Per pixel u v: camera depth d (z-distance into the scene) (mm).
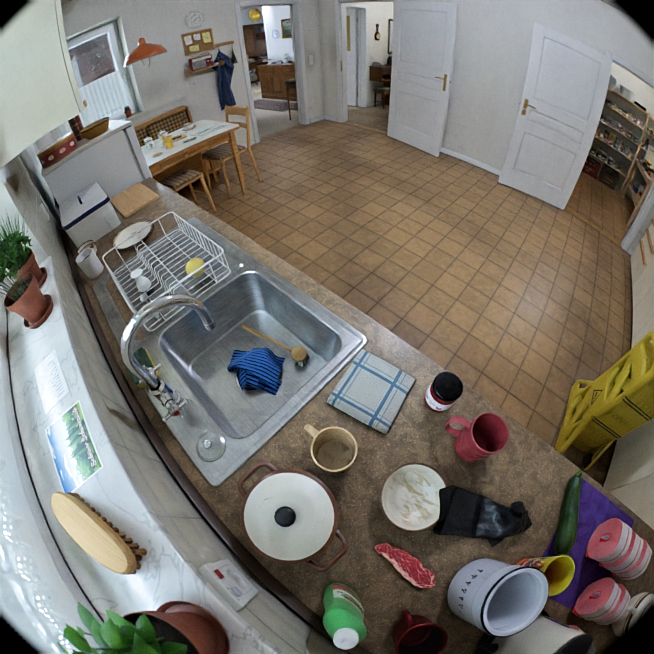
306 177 3022
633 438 958
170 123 2715
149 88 2290
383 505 468
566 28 1181
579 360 1565
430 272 2078
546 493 465
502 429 493
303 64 3413
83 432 378
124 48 1796
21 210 573
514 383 1525
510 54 1924
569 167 2283
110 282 912
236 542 457
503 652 219
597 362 1538
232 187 2996
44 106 448
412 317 1845
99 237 1095
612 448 1176
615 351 1568
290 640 267
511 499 474
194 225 1067
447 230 2380
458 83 2625
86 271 897
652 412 739
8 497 197
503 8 1505
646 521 489
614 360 1527
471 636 306
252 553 451
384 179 2943
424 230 2381
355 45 3907
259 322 986
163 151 2062
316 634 333
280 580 419
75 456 352
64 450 356
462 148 3219
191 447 577
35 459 339
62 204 1092
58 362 460
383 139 3718
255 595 332
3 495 189
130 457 418
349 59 4212
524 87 1972
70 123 1083
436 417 600
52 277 628
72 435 373
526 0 1225
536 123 2192
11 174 560
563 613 270
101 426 388
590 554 328
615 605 166
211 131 2216
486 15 1714
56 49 343
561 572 293
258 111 5073
